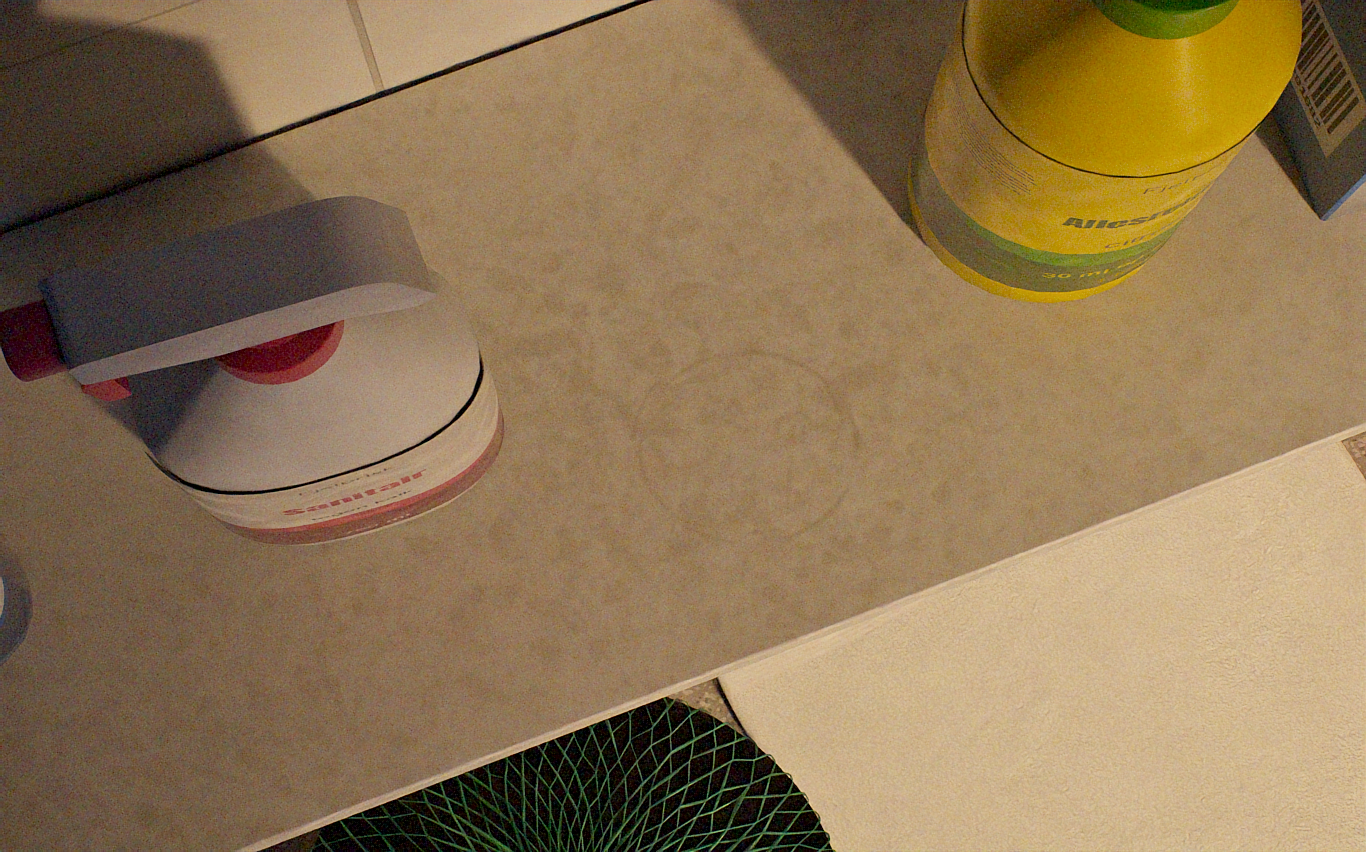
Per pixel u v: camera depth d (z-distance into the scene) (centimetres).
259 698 90.0
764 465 91.6
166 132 89.8
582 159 93.4
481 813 112.3
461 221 93.0
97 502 91.1
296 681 90.1
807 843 112.3
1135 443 91.8
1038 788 134.9
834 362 92.2
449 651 90.3
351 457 77.4
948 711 135.6
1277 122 93.6
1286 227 93.2
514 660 90.3
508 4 90.1
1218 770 135.2
